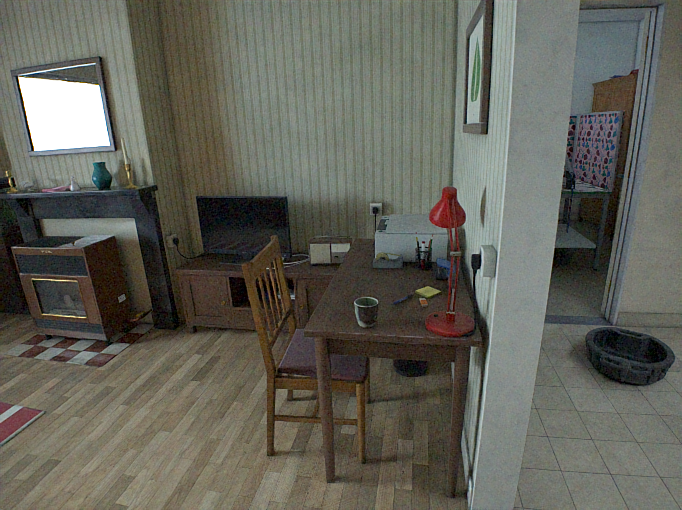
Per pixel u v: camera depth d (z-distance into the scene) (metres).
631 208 2.509
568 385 2.126
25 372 2.447
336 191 2.818
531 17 0.916
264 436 1.874
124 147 2.523
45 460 1.737
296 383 1.615
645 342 2.253
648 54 2.278
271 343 1.621
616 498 1.439
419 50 2.430
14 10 2.495
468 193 1.833
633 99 4.167
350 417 1.981
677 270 2.522
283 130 2.755
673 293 2.573
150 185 2.669
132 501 1.531
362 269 1.913
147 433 1.909
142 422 1.987
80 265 2.546
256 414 2.028
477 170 1.567
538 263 1.097
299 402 2.110
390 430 1.880
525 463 1.641
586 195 3.578
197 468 1.694
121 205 2.748
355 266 1.959
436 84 2.473
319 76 2.595
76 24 2.444
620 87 4.429
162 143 2.774
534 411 1.947
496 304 1.158
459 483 1.568
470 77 1.679
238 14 2.567
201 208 2.815
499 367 1.219
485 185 1.380
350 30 2.470
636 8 2.181
